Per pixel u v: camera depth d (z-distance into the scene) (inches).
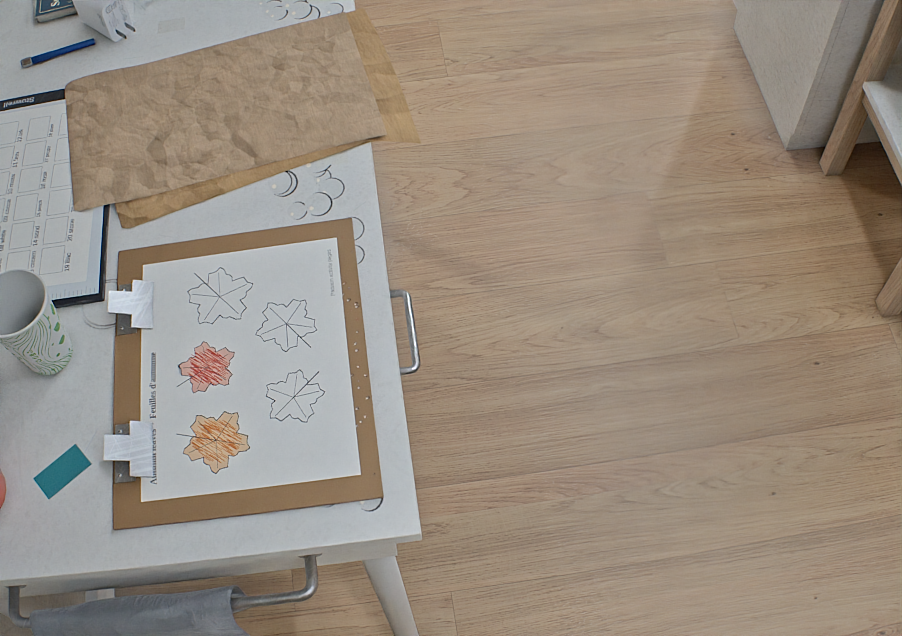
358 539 36.56
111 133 46.17
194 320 41.10
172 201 44.37
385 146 82.92
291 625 63.64
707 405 70.62
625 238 77.79
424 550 66.00
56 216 43.90
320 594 64.65
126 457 37.63
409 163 81.96
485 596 64.36
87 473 38.03
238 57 48.66
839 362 71.98
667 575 64.66
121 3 48.43
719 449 68.94
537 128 83.47
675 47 87.94
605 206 79.34
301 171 45.04
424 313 74.93
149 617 37.80
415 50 88.37
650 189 80.08
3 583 36.21
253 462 37.93
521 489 67.95
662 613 63.41
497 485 68.14
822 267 76.08
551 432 69.95
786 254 76.74
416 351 43.40
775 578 64.24
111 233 43.69
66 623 37.62
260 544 36.53
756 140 82.43
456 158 82.09
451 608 64.02
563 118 83.96
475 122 83.96
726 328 73.64
